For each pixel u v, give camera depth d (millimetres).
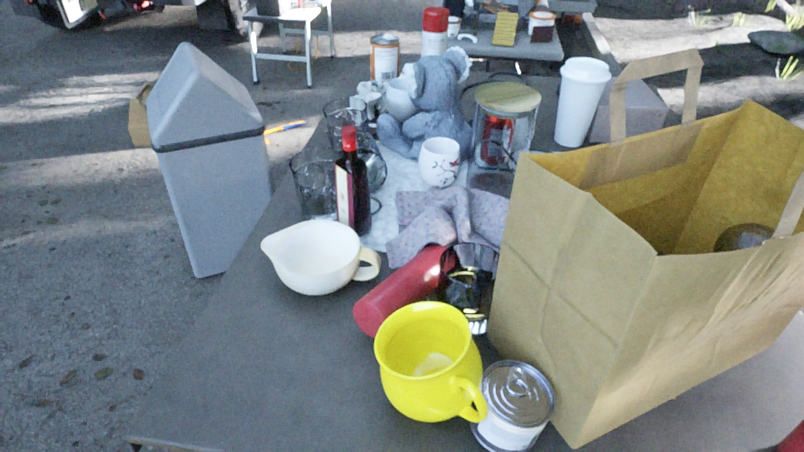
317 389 573
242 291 694
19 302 1934
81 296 1965
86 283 2022
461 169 951
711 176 643
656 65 471
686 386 570
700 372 565
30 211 2396
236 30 4099
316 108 3355
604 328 423
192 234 1904
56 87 3553
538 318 511
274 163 2785
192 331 637
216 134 1721
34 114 3211
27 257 2138
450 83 898
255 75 3620
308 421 542
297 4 3633
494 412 479
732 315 452
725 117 547
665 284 375
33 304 1928
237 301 679
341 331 641
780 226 366
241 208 1930
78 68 3844
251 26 3457
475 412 495
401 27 4801
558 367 506
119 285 2016
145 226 2320
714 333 491
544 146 1038
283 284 706
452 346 579
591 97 961
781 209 578
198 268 2004
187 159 1728
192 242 1924
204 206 1858
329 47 4326
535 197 466
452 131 929
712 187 646
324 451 516
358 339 631
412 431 535
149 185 2590
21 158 2780
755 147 577
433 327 573
